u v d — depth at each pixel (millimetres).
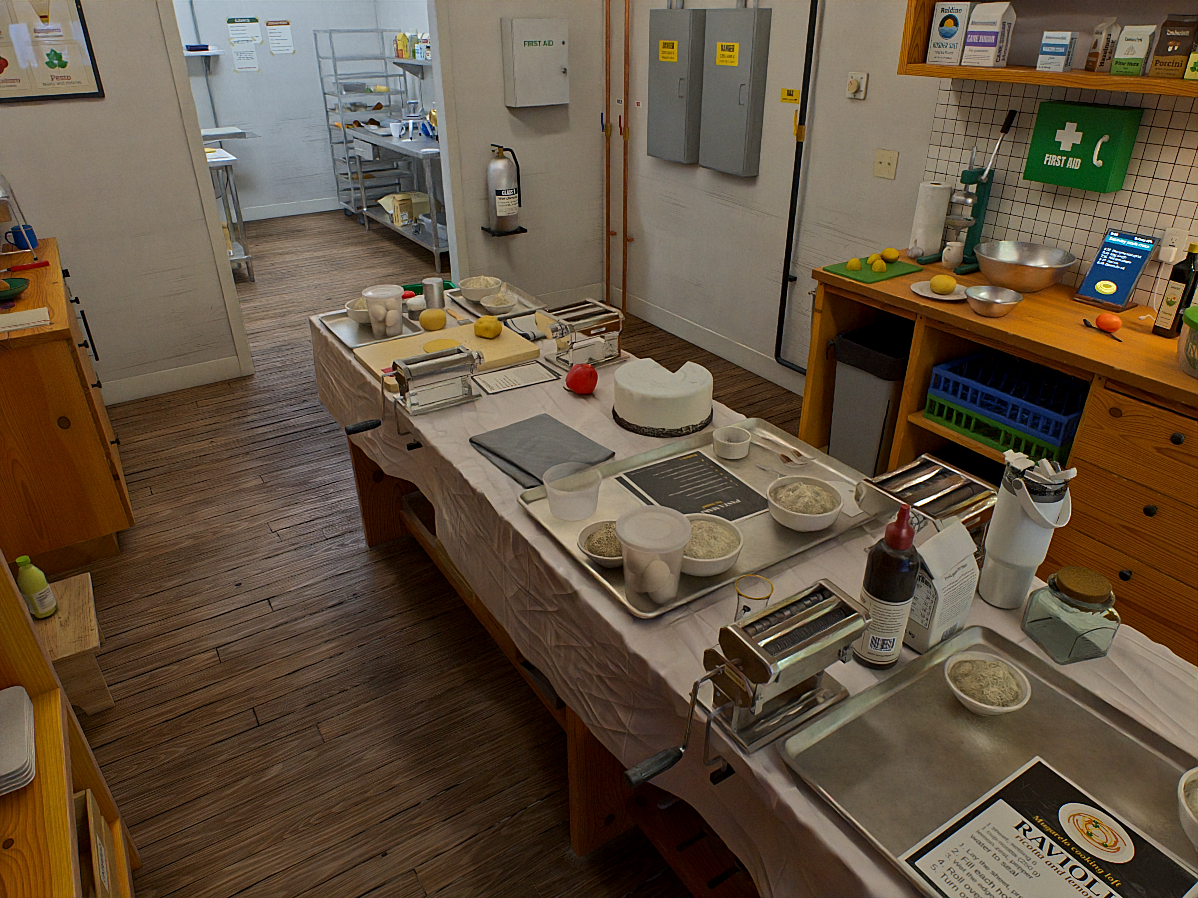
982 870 918
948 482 1434
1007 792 1011
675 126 4377
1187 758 1036
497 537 1647
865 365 3076
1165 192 2571
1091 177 2651
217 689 2413
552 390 2117
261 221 7924
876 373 3041
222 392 4322
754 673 1012
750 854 1201
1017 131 2923
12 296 2852
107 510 2931
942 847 945
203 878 1878
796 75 3712
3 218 3259
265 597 2797
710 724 1103
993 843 949
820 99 3634
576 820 1859
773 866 1141
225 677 2458
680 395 1839
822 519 1472
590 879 1877
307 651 2559
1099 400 2317
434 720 2307
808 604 1105
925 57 2931
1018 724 1112
